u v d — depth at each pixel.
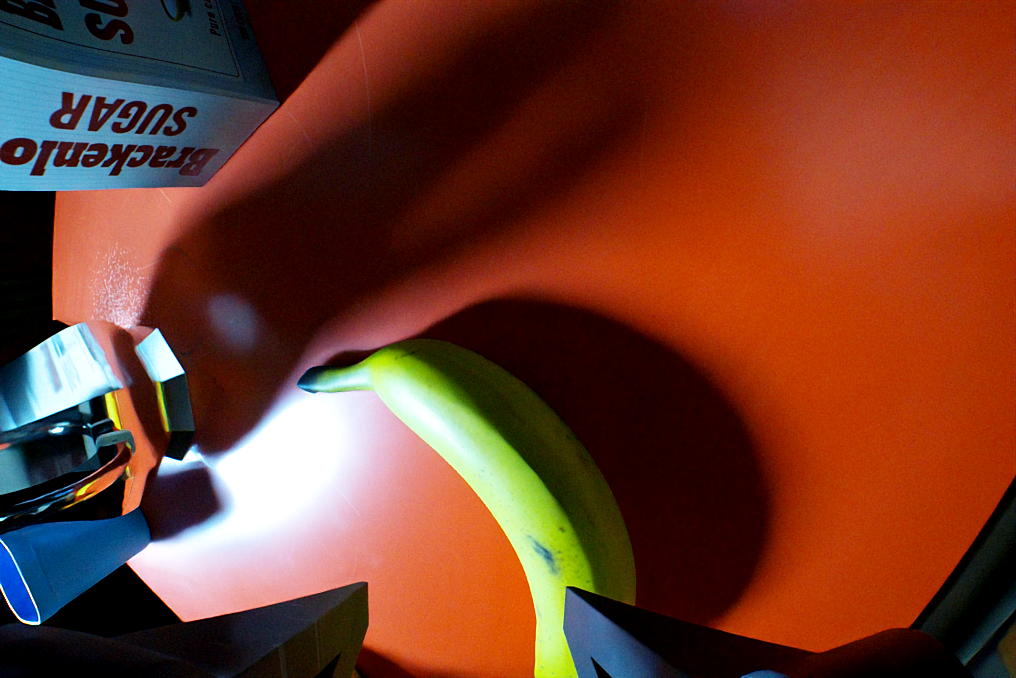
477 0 0.168
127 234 0.264
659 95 0.154
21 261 1.540
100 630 2.420
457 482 0.206
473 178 0.180
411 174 0.188
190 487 0.282
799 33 0.135
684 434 0.171
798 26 0.135
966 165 0.124
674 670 0.055
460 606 0.219
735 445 0.165
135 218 0.258
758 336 0.157
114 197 0.265
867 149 0.135
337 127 0.196
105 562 0.271
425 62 0.178
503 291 0.184
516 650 0.214
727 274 0.157
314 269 0.212
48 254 1.651
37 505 0.133
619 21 0.153
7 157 0.124
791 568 0.165
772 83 0.142
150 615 2.267
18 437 0.165
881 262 0.140
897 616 0.153
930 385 0.140
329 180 0.202
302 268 0.215
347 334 0.212
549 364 0.183
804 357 0.153
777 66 0.140
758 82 0.143
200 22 0.171
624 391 0.175
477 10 0.168
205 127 0.186
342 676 0.076
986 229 0.125
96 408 0.195
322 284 0.212
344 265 0.206
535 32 0.163
